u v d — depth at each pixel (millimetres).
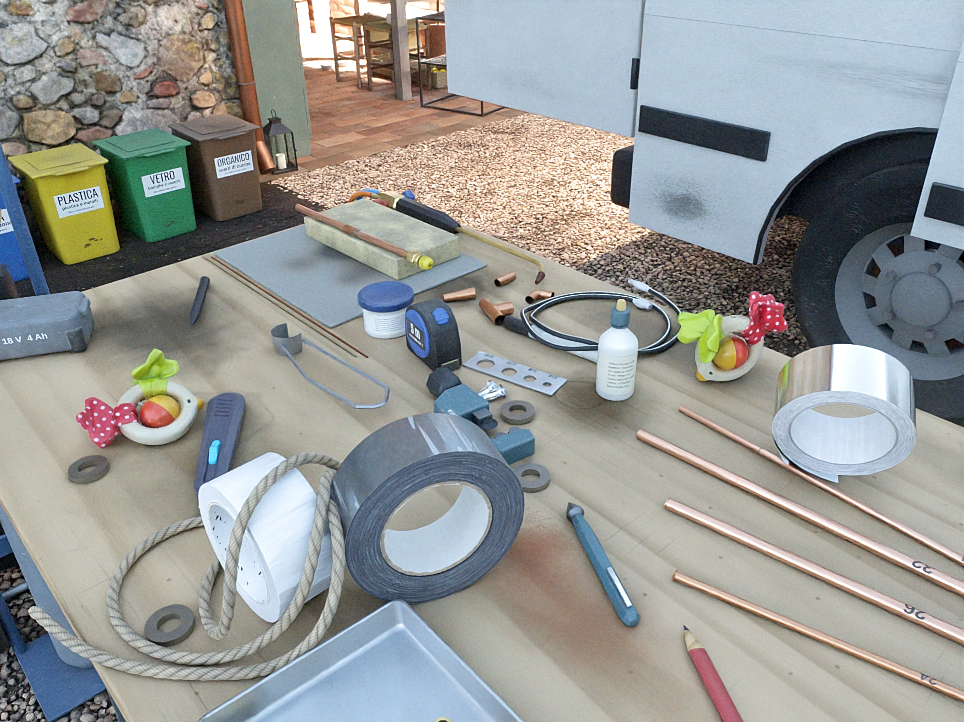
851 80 1936
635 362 789
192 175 3595
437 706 511
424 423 554
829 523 637
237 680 534
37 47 3175
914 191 1942
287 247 1146
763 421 770
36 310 901
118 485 710
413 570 570
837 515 657
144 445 759
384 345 911
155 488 705
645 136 2447
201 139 3350
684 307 2806
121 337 940
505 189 3871
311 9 7739
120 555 636
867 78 1907
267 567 520
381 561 551
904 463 711
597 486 694
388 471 521
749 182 2239
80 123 3402
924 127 1851
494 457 546
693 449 735
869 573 602
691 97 2280
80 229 3179
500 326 943
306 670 522
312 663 523
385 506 529
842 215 2097
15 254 3047
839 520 652
